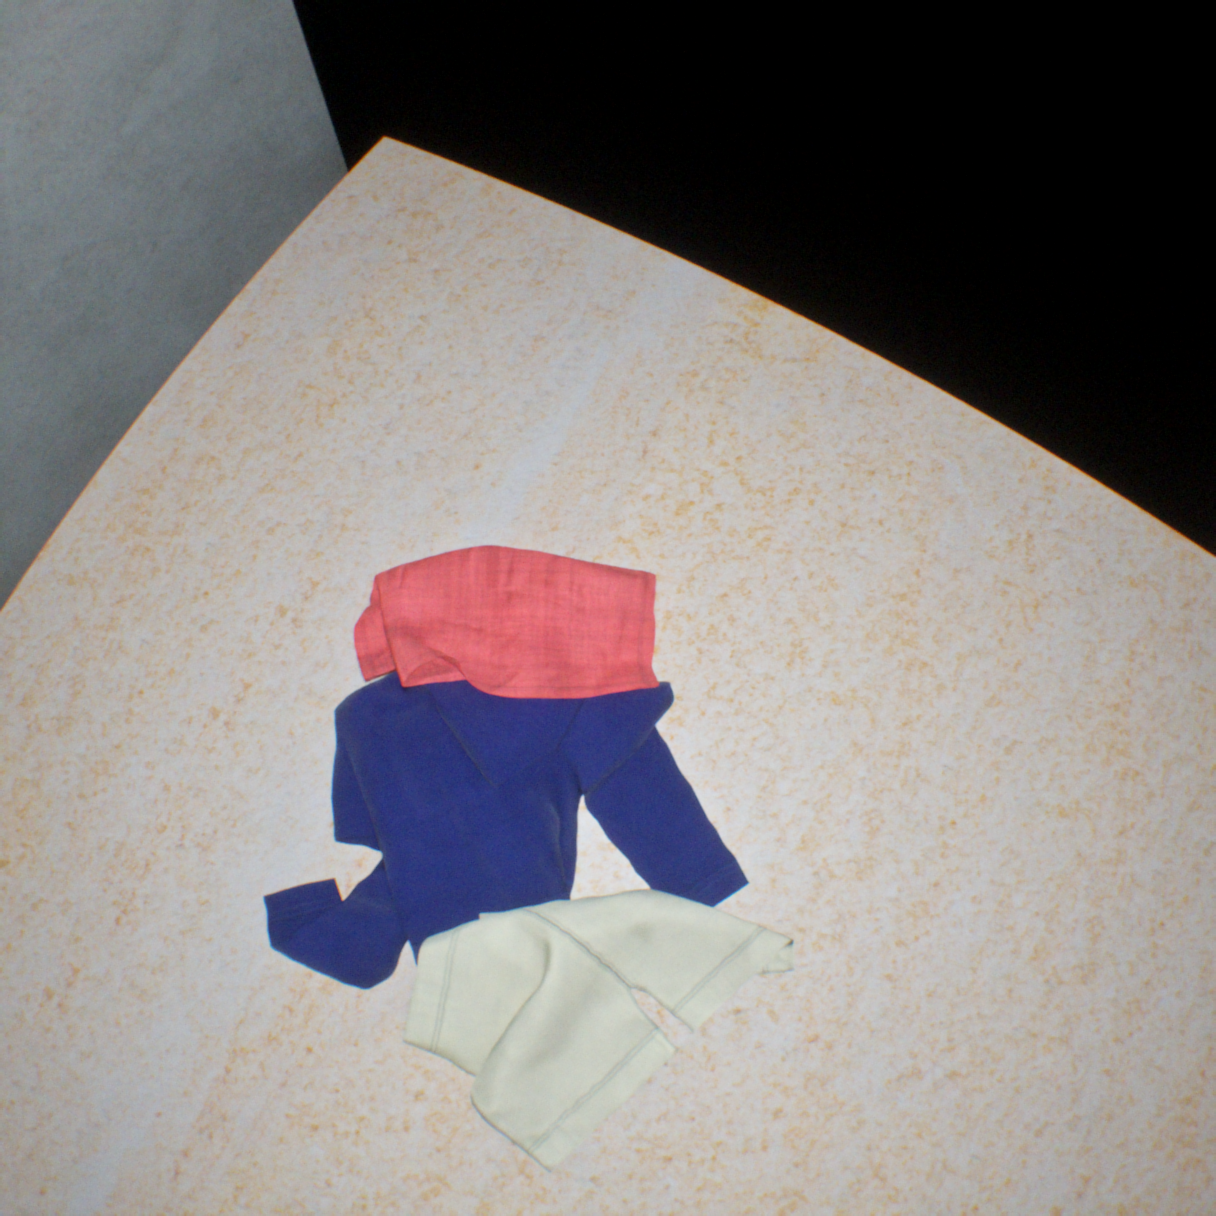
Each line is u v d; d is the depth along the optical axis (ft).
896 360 2.958
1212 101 1.478
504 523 2.231
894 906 1.943
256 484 2.275
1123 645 2.118
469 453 2.290
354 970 1.873
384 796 1.979
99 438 3.614
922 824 1.998
